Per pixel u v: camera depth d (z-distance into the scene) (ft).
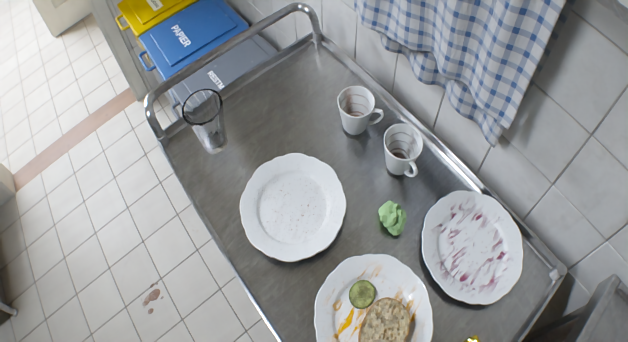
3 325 4.717
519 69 1.771
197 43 4.533
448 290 2.090
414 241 2.318
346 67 3.056
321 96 2.912
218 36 4.587
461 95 2.336
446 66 2.165
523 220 2.674
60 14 7.822
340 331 2.052
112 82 7.118
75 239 5.445
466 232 2.307
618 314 1.949
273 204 2.455
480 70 1.982
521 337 1.918
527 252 2.236
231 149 2.702
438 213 2.343
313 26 3.092
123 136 6.422
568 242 2.347
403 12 2.234
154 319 4.843
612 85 1.577
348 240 2.340
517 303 2.084
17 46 8.115
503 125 2.022
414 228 2.360
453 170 2.554
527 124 2.205
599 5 1.441
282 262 2.285
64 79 7.294
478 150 2.737
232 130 2.785
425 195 2.469
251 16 5.080
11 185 5.860
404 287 2.140
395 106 2.824
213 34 4.600
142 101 6.802
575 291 2.486
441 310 2.100
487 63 1.895
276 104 2.889
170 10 4.966
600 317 1.925
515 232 2.243
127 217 5.620
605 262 2.112
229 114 2.861
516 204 2.652
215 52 2.800
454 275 2.176
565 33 1.675
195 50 4.482
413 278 2.141
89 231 5.511
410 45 2.371
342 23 3.378
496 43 1.767
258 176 2.516
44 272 5.166
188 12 4.871
